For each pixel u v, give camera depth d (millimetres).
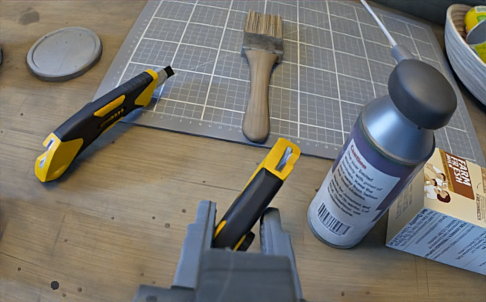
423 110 203
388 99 235
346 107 438
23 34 436
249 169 365
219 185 348
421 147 229
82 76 404
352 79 473
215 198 339
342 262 320
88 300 260
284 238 210
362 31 556
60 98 378
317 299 295
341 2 605
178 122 381
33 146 335
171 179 343
